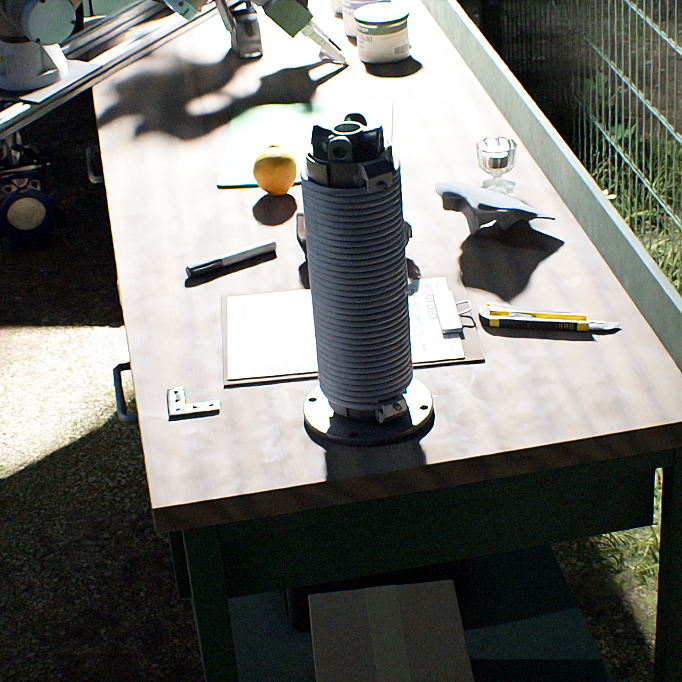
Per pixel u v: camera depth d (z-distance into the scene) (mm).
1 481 3494
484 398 2006
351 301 1866
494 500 2007
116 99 2918
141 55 3087
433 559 2034
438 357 2086
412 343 2119
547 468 1928
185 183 2593
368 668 2382
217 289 2288
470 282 2255
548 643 2638
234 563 1983
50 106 2892
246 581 1999
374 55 2963
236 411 2020
